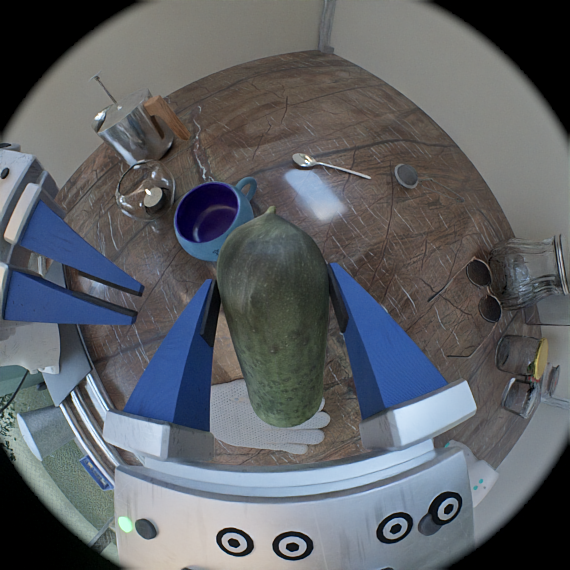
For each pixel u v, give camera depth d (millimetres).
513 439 221
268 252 65
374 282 271
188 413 51
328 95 314
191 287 269
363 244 276
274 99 311
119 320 62
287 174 287
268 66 333
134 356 258
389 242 277
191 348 63
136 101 161
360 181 287
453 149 306
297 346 80
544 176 120
